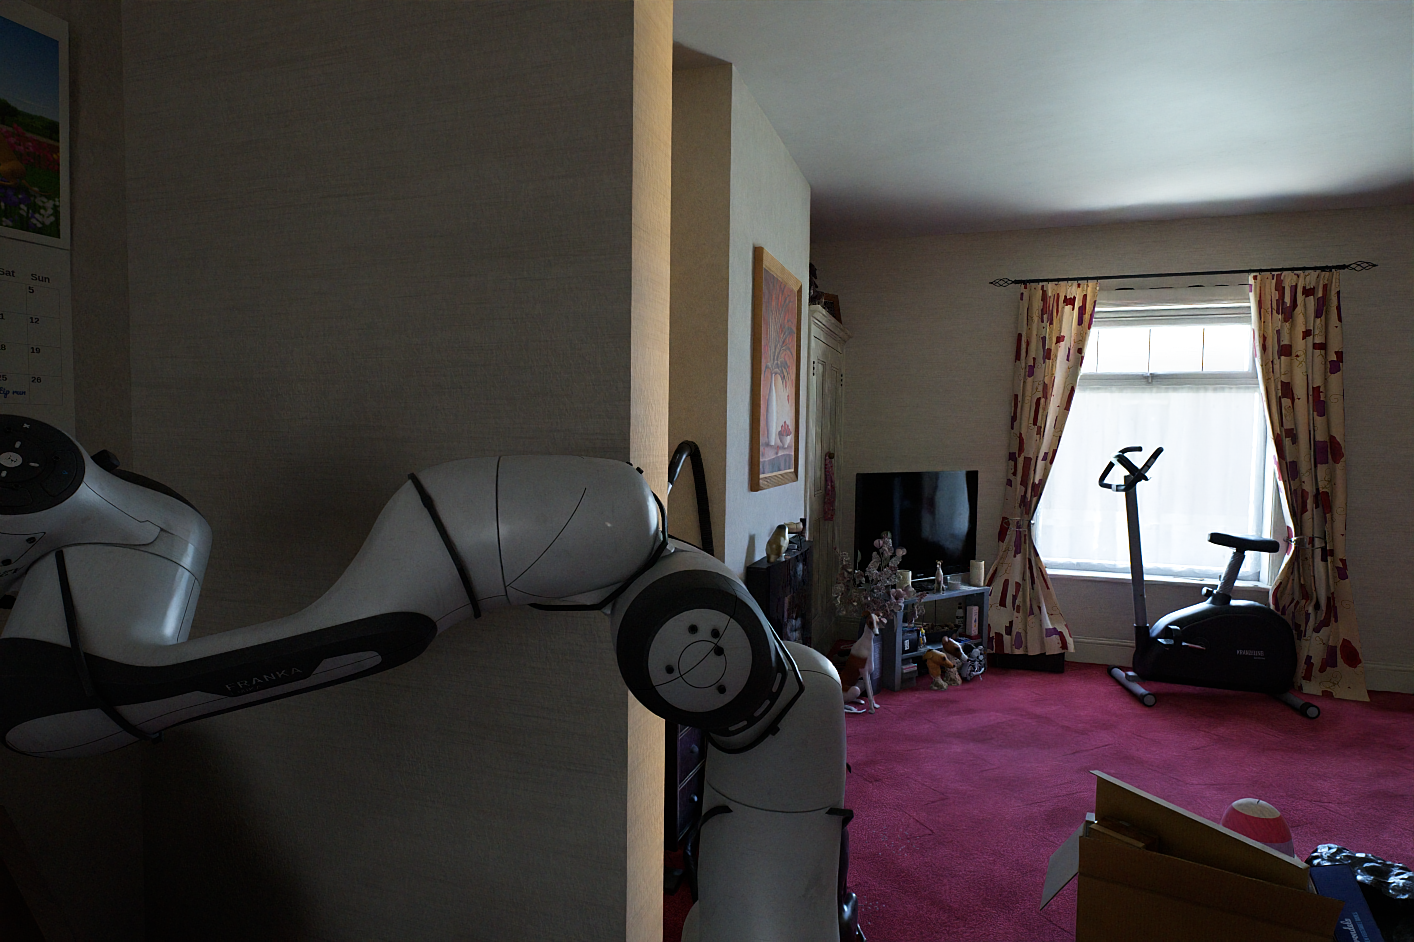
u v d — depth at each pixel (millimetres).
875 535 4327
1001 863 2532
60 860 1081
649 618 501
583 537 537
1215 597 4172
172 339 1122
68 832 1090
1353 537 4349
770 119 3187
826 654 4886
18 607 477
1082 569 4914
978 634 4631
